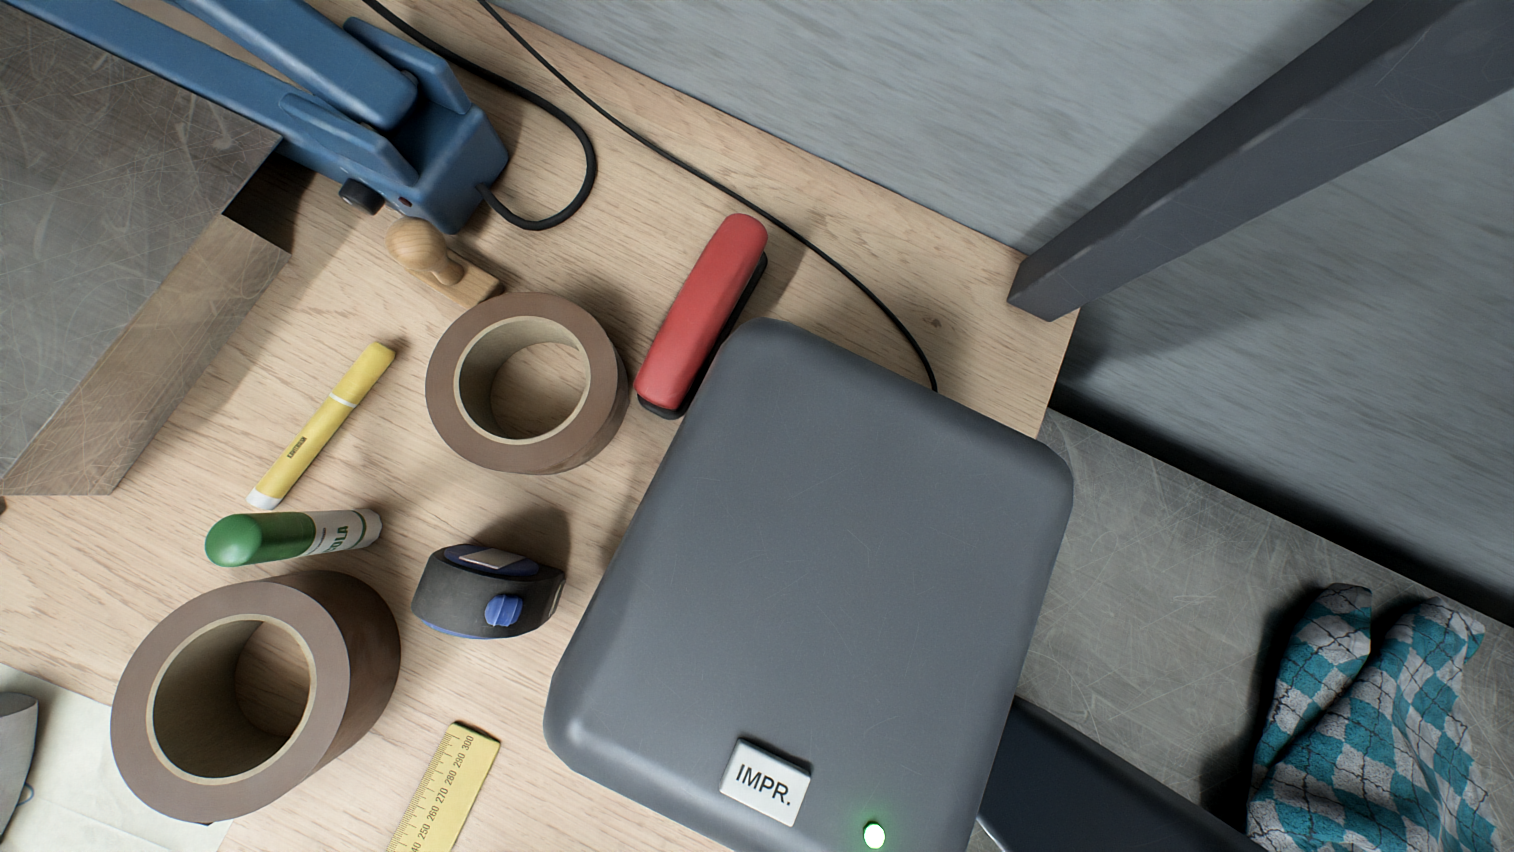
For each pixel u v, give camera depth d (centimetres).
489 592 27.7
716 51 37.7
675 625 20.3
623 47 41.5
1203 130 26.1
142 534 32.7
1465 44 16.9
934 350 39.7
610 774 19.4
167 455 33.8
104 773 30.0
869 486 22.1
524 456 31.0
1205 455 60.0
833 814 19.4
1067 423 50.0
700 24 36.1
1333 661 44.8
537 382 36.7
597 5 38.7
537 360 37.1
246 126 32.3
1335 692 45.0
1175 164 27.1
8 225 29.9
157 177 31.2
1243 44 23.8
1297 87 21.2
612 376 32.4
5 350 28.5
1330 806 40.0
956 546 21.8
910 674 20.6
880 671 20.6
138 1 33.4
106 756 30.2
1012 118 32.2
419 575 33.5
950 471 22.5
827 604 20.9
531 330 34.6
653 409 36.2
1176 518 48.9
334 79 28.6
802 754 19.7
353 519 31.4
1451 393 36.5
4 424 27.7
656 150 40.7
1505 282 28.2
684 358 32.9
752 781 19.0
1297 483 56.7
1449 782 44.9
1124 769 30.2
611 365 32.6
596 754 19.4
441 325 37.0
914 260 41.2
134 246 30.2
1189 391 50.0
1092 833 28.8
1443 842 42.3
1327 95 19.7
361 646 29.2
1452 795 44.7
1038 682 44.8
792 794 19.1
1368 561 49.6
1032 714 37.4
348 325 36.5
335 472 34.4
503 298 32.9
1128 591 47.1
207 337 34.2
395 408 35.6
